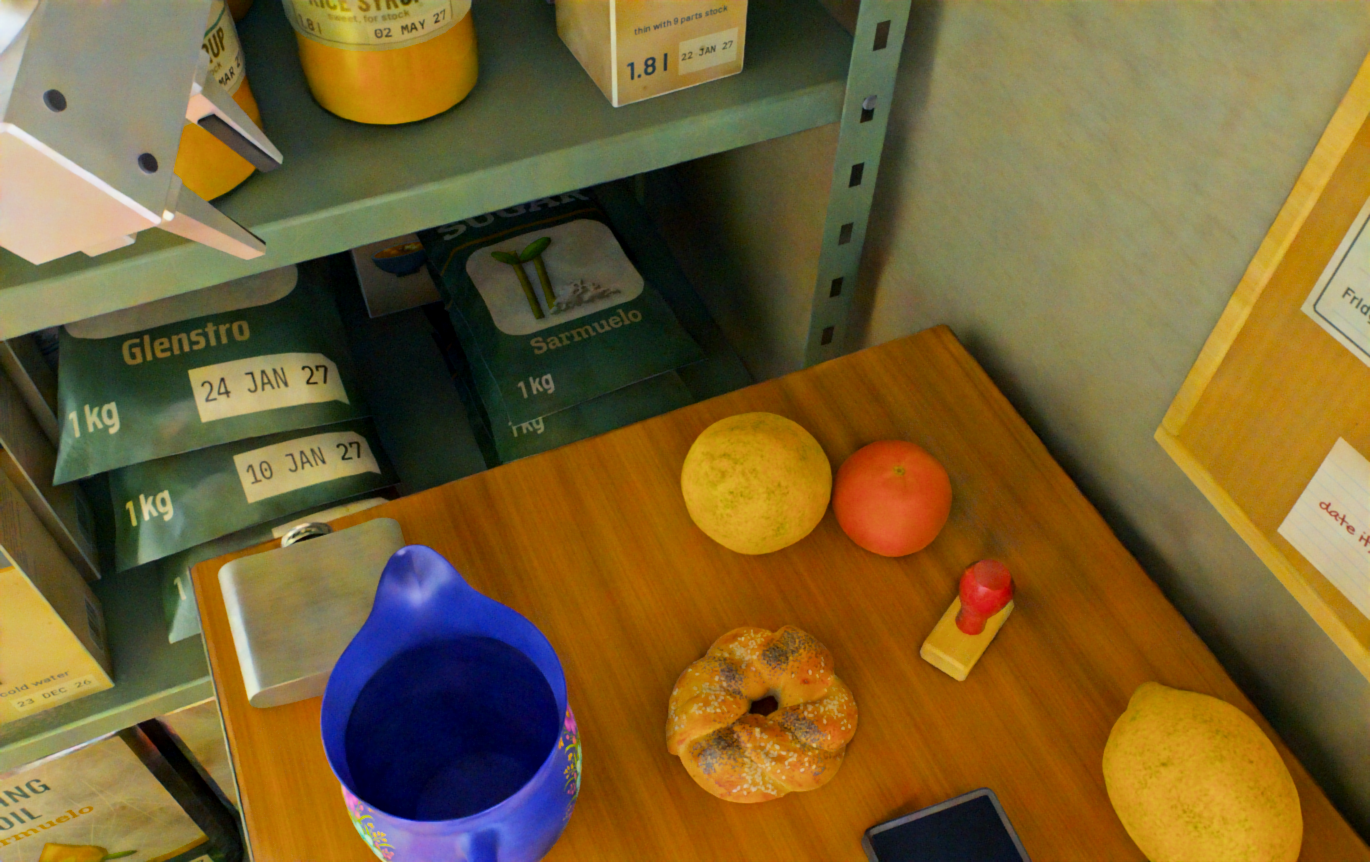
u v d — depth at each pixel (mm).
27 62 306
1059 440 709
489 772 550
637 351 879
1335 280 467
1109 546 640
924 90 725
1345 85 452
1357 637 520
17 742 843
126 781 995
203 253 593
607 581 621
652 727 570
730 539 583
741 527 574
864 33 656
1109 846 537
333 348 787
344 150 636
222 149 588
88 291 582
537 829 459
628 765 557
